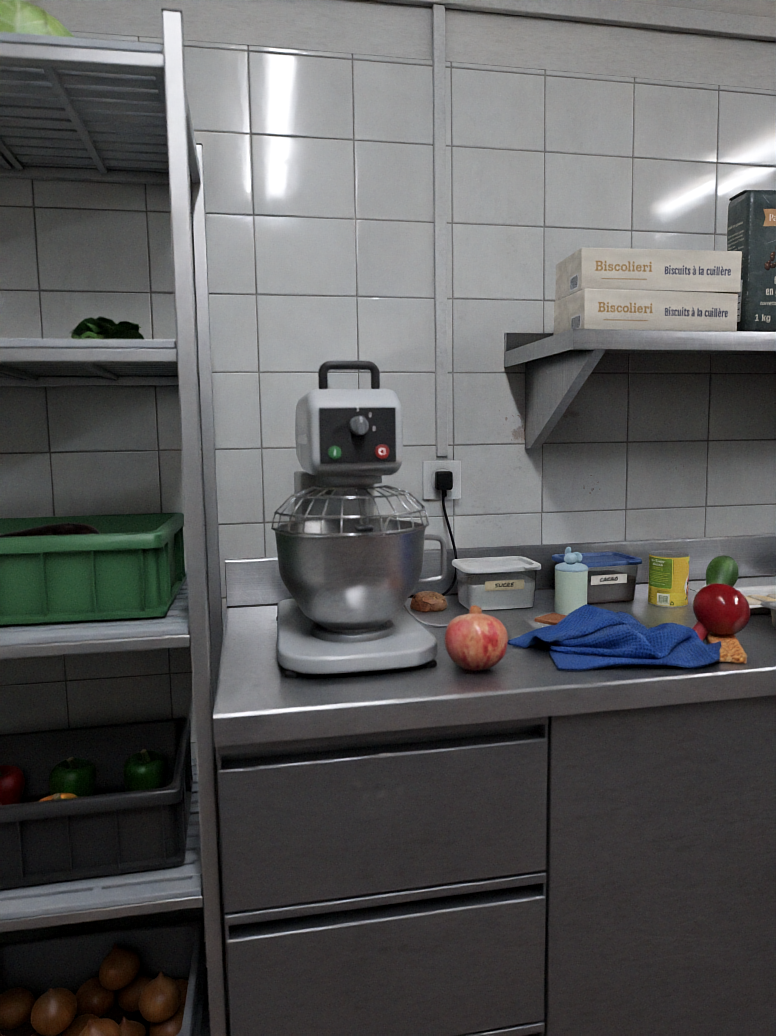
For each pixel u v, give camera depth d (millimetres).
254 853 952
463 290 1508
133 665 1466
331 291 1458
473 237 1500
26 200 1337
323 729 929
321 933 983
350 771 965
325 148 1426
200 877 1098
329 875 976
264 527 1487
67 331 1374
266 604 1487
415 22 1432
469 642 1019
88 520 1301
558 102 1503
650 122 1545
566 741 1021
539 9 1457
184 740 1283
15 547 1016
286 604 1345
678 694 1021
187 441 991
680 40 1537
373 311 1478
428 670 1061
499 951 1037
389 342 1491
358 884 985
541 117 1500
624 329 1250
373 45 1422
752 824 1095
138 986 1348
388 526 1235
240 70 1381
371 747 996
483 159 1487
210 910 1070
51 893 1065
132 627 1021
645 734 1043
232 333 1432
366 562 1028
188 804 1286
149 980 1369
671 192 1571
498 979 1042
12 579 1030
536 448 1543
